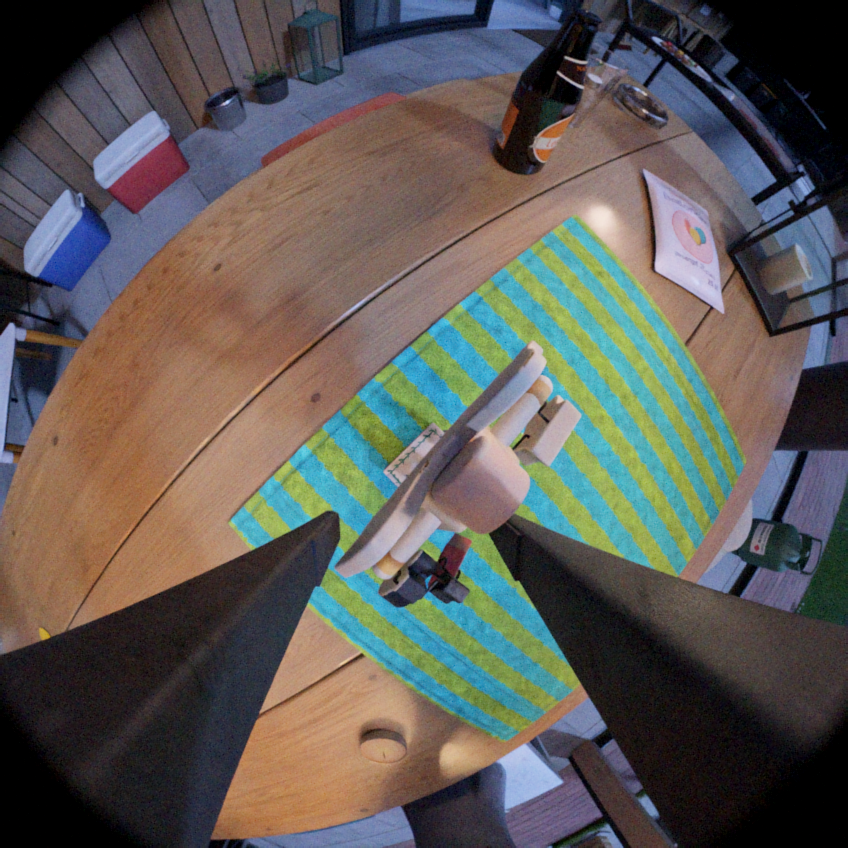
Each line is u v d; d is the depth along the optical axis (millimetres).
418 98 286
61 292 900
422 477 97
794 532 825
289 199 269
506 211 292
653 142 324
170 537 248
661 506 289
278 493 257
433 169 283
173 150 819
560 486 279
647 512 287
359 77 1076
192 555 250
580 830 1050
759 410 317
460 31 1158
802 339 345
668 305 303
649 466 289
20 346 854
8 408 486
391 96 558
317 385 267
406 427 268
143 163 754
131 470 246
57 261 719
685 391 297
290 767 245
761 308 318
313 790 245
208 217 260
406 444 268
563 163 299
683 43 1430
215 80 771
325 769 249
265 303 264
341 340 270
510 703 268
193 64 596
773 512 1218
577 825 1055
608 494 283
